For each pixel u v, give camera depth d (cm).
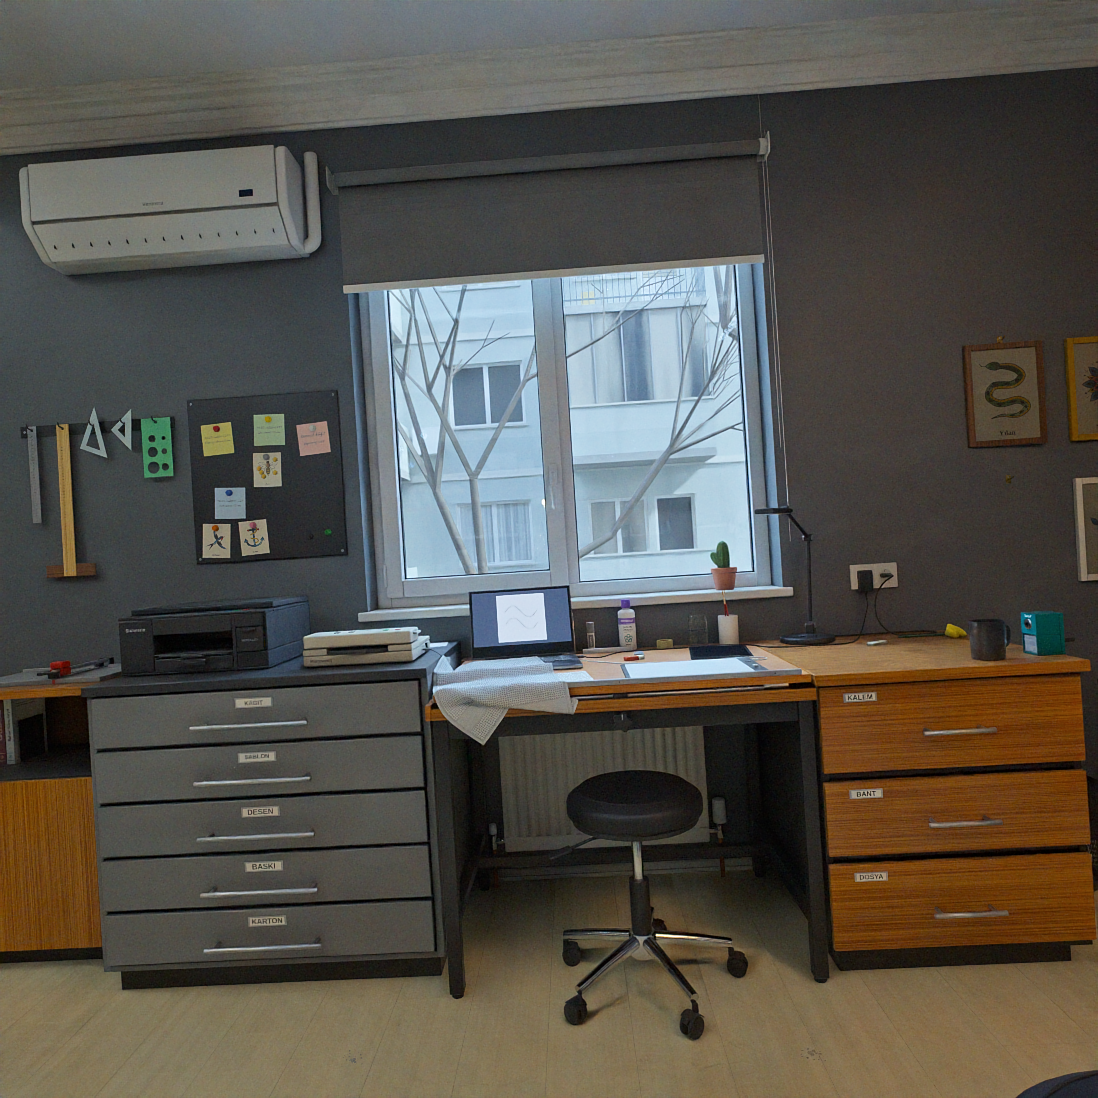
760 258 254.4
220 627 213.8
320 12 226.2
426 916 197.0
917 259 255.6
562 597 245.6
